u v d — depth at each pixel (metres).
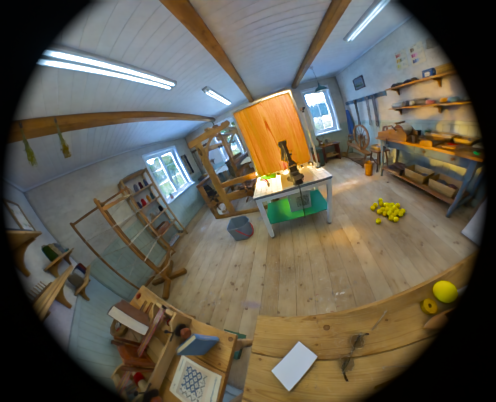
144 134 1.665
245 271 1.211
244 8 0.288
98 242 0.901
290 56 1.023
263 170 1.767
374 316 0.114
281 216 1.520
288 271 1.007
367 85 1.077
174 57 0.563
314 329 0.180
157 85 0.734
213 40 0.490
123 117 0.786
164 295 1.016
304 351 0.128
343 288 0.580
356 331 0.112
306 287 0.768
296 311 0.611
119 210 1.398
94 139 0.728
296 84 2.050
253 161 1.722
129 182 1.697
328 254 0.943
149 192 2.120
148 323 0.238
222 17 0.336
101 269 0.789
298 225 1.527
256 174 1.786
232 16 0.343
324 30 0.433
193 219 3.095
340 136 2.577
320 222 1.371
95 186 1.042
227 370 0.127
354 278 0.590
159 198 2.342
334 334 0.138
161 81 0.715
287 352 0.145
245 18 0.378
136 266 1.343
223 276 1.231
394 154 1.140
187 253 1.860
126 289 0.985
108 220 0.676
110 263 0.955
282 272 1.026
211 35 0.434
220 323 0.682
